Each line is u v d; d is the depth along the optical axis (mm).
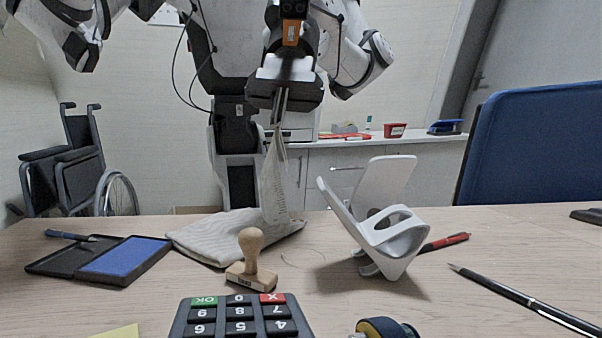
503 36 2774
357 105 1912
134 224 559
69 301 350
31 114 1578
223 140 884
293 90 478
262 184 512
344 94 770
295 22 466
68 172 1342
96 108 1629
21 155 1277
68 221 574
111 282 372
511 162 657
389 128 1560
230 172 886
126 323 313
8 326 318
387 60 715
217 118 1017
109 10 693
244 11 734
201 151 1949
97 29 676
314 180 1619
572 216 569
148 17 809
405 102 1928
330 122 1937
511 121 631
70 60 638
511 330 311
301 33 495
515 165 661
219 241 468
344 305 336
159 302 342
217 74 795
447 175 1660
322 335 294
